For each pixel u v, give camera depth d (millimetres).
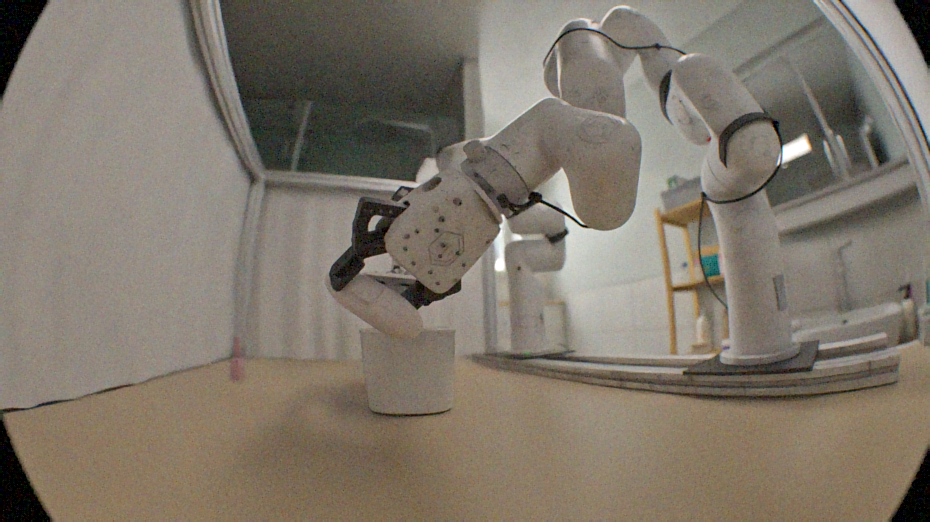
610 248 1904
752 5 701
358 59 1455
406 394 363
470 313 1157
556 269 829
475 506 151
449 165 668
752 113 226
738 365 267
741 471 112
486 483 183
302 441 237
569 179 281
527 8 1171
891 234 307
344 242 1019
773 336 241
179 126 355
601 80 305
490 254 1196
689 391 314
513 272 813
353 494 157
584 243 2145
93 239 172
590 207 289
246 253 835
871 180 355
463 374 696
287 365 720
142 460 96
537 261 811
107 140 168
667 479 141
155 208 328
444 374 384
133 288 272
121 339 232
